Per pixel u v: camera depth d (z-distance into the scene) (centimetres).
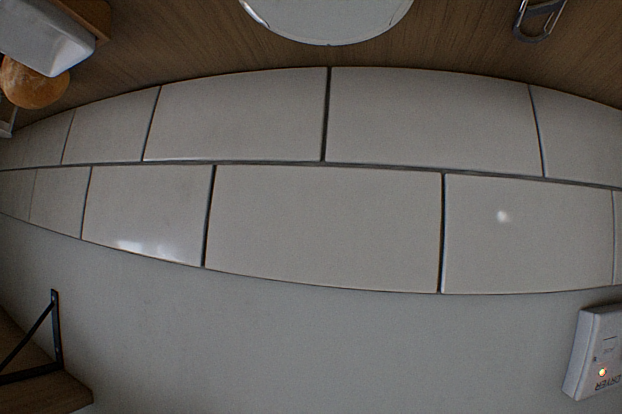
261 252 21.4
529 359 16.4
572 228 16.7
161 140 25.3
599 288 15.7
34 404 14.6
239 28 18.8
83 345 24.7
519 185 18.3
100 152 27.3
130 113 27.2
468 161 19.5
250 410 20.1
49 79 17.5
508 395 16.1
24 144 34.1
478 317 18.2
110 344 23.9
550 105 18.6
